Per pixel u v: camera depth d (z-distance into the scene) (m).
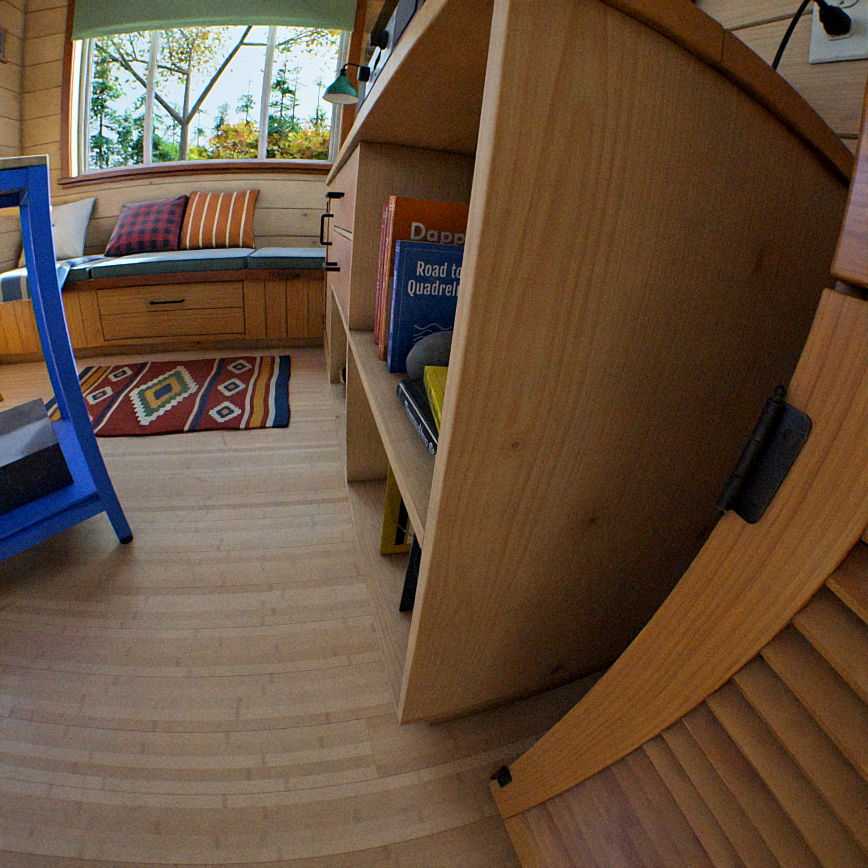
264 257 1.568
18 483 0.522
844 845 0.054
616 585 0.376
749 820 0.095
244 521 0.826
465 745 0.461
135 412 1.166
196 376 1.468
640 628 0.491
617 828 0.167
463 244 0.518
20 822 0.209
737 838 0.092
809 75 0.230
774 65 0.193
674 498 0.324
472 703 0.446
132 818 0.276
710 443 0.300
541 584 0.322
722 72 0.143
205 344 1.737
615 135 0.154
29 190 0.358
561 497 0.268
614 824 0.170
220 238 1.773
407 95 0.312
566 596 0.350
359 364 0.563
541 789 0.254
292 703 0.490
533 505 0.263
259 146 1.872
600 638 0.452
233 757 0.396
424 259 0.472
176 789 0.332
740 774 0.106
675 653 0.154
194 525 0.787
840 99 0.210
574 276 0.187
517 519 0.265
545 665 0.442
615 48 0.130
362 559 0.672
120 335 1.528
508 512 0.259
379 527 0.751
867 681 0.069
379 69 0.343
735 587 0.128
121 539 0.685
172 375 1.455
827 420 0.095
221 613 0.609
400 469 0.341
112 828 0.255
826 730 0.077
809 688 0.089
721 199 0.185
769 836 0.079
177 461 0.978
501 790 0.327
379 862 0.302
